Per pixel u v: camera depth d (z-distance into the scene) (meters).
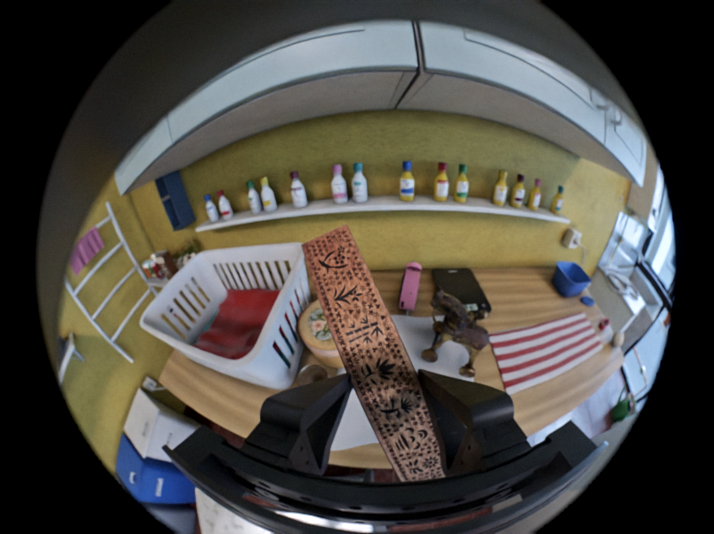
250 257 0.507
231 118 0.202
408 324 0.494
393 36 0.097
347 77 0.153
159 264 0.579
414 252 0.641
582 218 0.404
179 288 0.428
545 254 0.558
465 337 0.321
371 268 0.705
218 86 0.129
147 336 0.663
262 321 0.491
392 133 0.415
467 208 0.426
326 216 0.590
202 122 0.162
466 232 0.567
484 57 0.089
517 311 0.453
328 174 0.504
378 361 0.115
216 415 0.285
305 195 0.503
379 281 0.652
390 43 0.104
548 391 0.228
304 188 0.535
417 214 0.553
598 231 0.397
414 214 0.555
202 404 0.300
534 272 0.574
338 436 0.277
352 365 0.116
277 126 0.411
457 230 0.568
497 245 0.577
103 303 0.335
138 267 0.623
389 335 0.120
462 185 0.414
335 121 0.407
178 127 0.156
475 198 0.480
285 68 0.127
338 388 0.090
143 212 0.610
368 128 0.413
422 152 0.436
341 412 0.090
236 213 0.585
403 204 0.449
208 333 0.449
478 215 0.522
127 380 0.391
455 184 0.430
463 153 0.415
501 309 0.475
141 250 0.679
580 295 0.405
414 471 0.077
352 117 0.397
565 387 0.206
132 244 0.602
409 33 0.091
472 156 0.414
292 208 0.513
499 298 0.511
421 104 0.297
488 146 0.383
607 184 0.246
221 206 0.513
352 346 0.120
